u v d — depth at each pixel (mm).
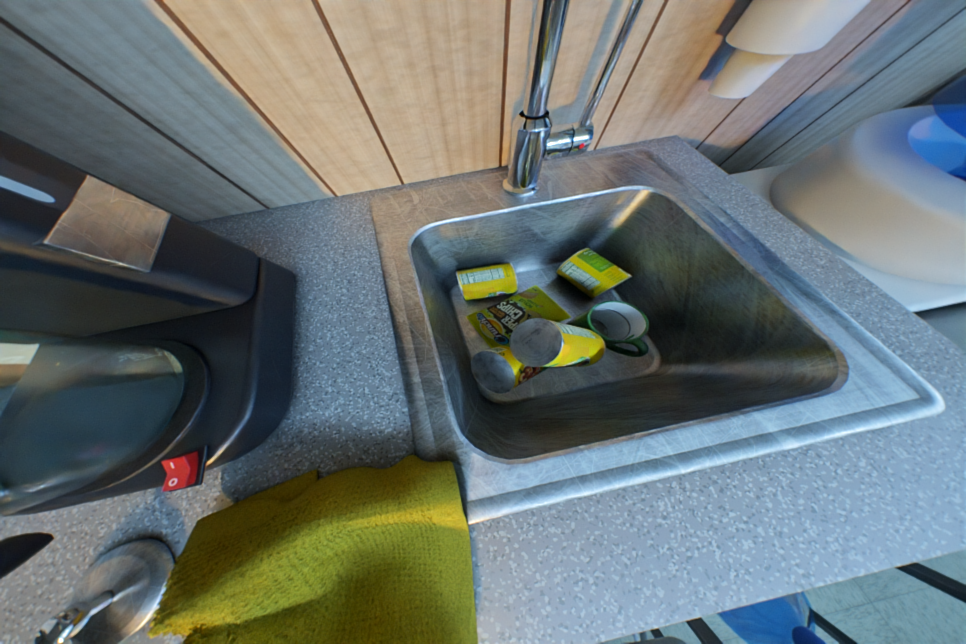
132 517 154
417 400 172
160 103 174
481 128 241
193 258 141
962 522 131
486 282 332
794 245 217
